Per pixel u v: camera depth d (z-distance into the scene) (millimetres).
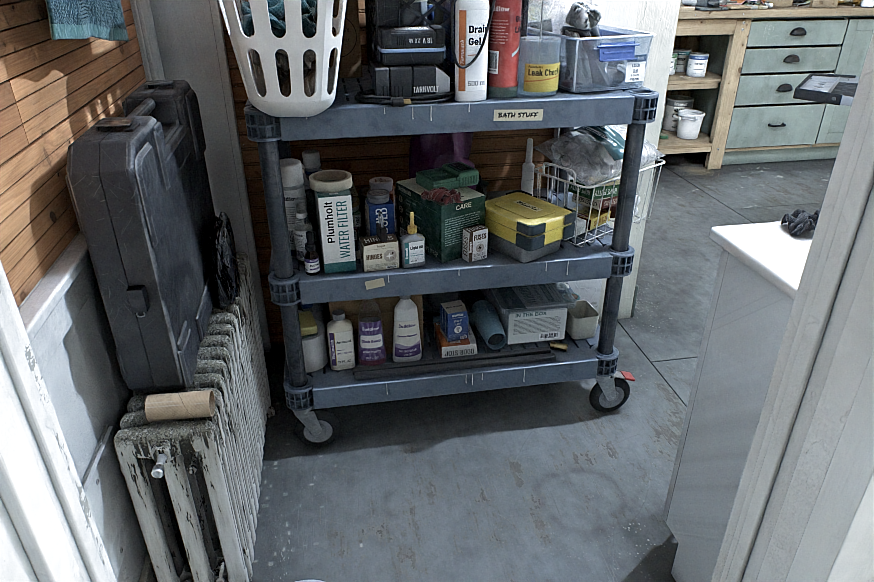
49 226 975
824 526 500
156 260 1000
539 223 1507
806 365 611
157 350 1061
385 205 1612
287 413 1903
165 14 1661
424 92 1368
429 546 1483
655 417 1883
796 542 636
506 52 1351
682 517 1346
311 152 1834
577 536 1507
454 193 1519
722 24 3521
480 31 1313
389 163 1985
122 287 1000
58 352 968
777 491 678
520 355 1770
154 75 1592
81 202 929
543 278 1606
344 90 1561
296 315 1564
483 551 1470
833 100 2266
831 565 496
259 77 1397
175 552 1237
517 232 1530
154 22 1665
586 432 1826
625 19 1870
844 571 501
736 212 3312
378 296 1549
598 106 1421
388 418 1882
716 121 3791
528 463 1718
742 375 1099
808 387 619
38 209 942
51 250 978
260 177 1938
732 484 1156
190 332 1149
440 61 1357
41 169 963
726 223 3177
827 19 3768
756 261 1018
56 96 1039
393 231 1651
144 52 1551
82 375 1049
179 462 1082
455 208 1530
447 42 1487
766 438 688
